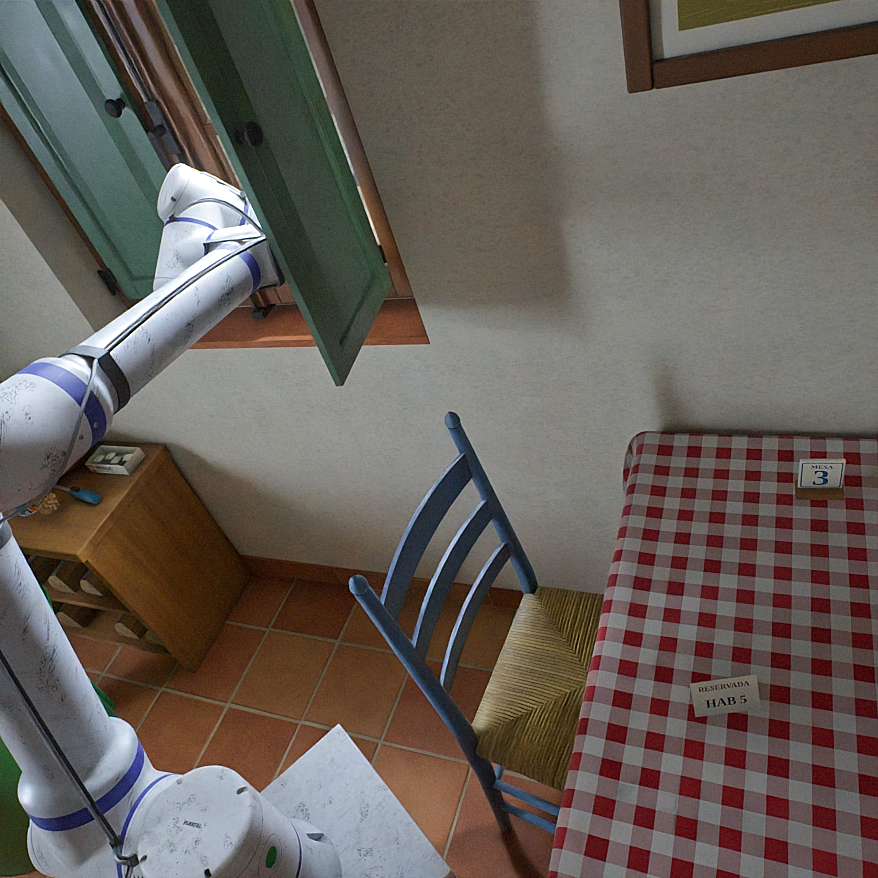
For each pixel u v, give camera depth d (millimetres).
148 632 2180
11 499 732
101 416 817
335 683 2069
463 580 2070
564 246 1204
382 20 1043
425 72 1076
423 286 1361
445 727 1882
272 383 1719
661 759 961
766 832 869
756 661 1020
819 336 1173
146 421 2028
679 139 1025
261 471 2014
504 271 1278
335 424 1751
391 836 1140
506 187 1163
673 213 1104
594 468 1564
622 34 936
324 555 2239
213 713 2111
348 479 1898
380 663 2075
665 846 887
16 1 1303
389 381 1579
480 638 2044
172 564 2125
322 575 2322
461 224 1239
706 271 1155
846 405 1249
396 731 1911
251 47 1034
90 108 1417
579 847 908
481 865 1623
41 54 1366
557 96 1038
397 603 1171
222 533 2315
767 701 977
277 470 1983
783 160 1001
